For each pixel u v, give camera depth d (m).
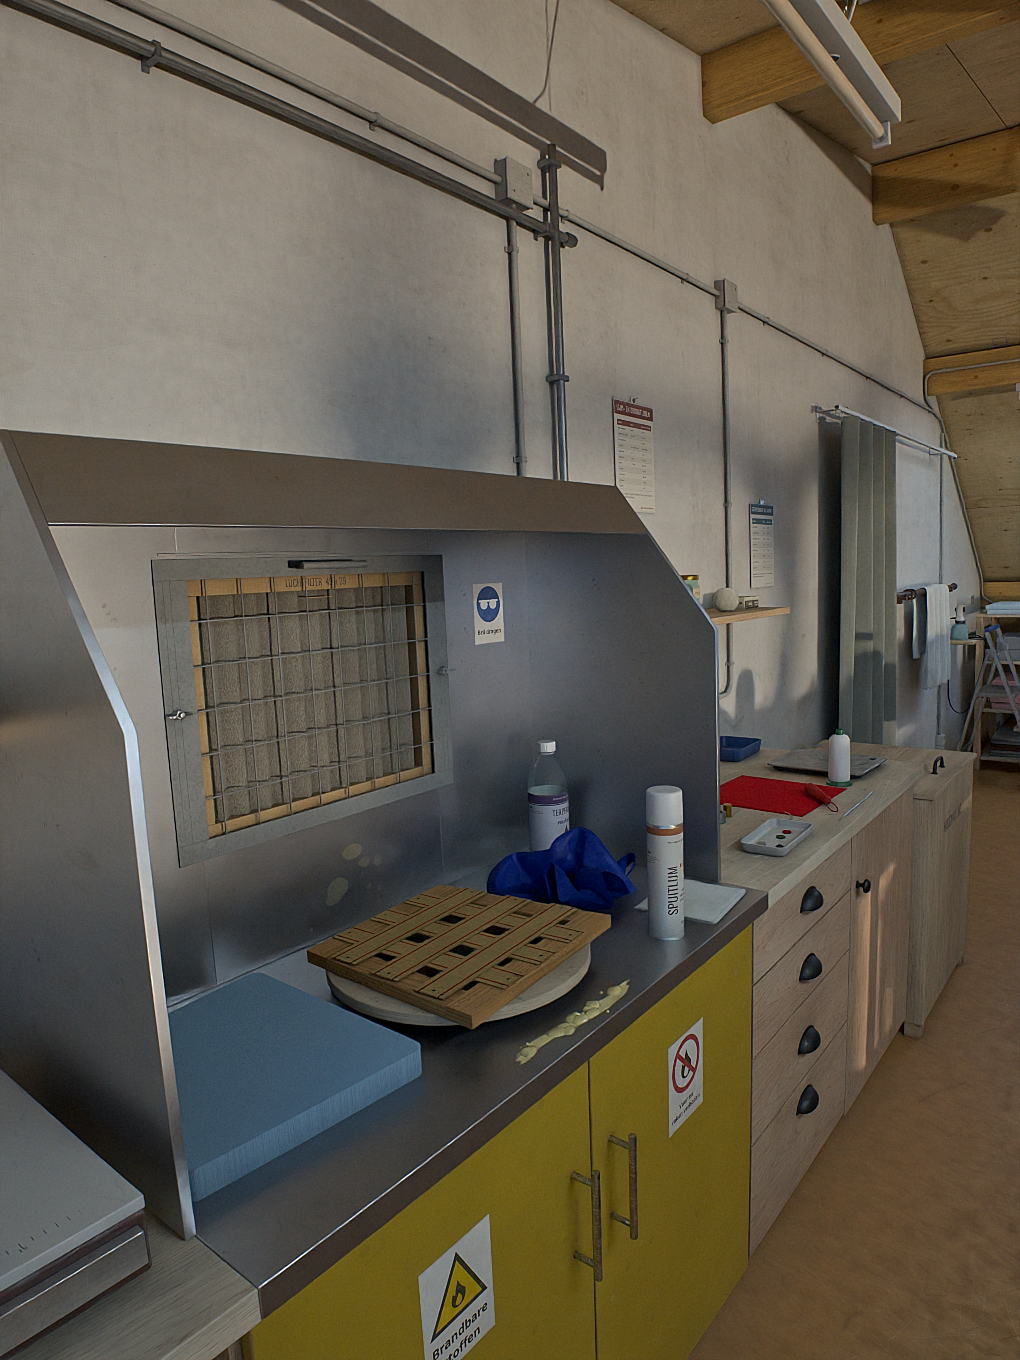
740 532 2.921
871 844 2.177
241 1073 0.974
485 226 1.834
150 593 1.162
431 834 1.622
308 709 1.419
